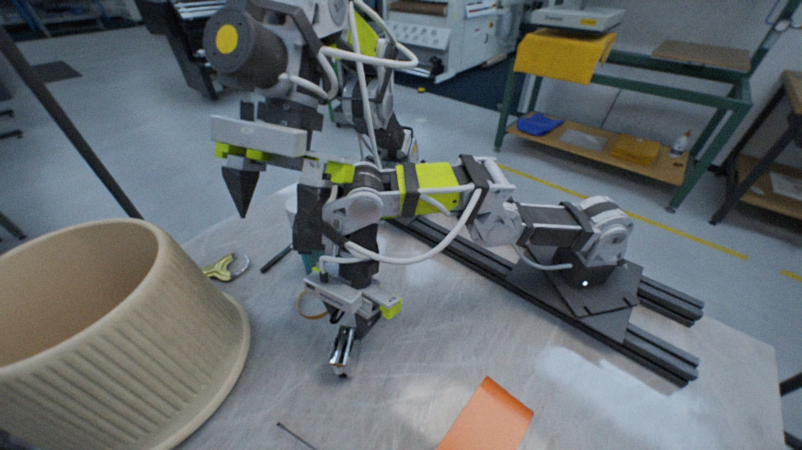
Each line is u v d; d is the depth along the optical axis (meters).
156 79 4.073
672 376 0.470
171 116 3.093
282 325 0.553
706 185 2.149
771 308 1.381
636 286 0.563
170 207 1.950
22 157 2.457
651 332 0.542
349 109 0.496
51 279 0.400
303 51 0.307
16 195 2.052
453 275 0.642
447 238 0.348
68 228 0.390
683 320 0.547
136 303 0.311
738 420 0.436
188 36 2.973
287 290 0.612
